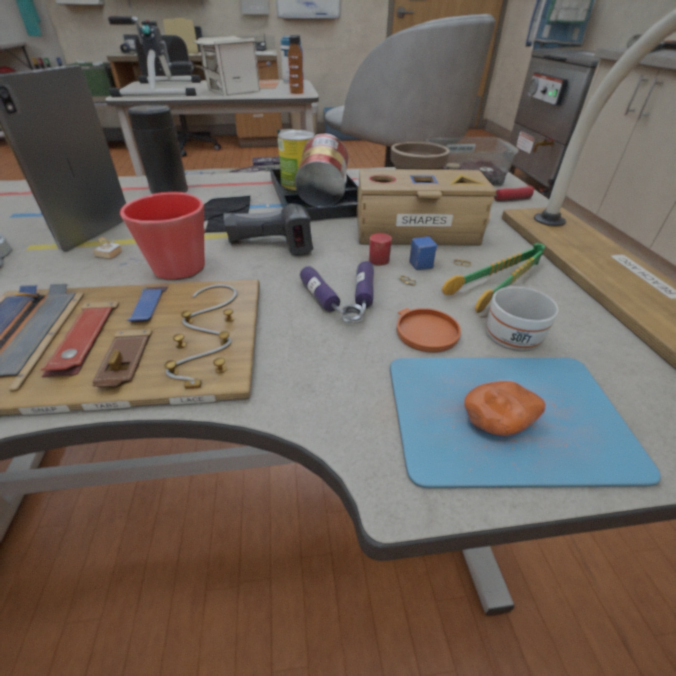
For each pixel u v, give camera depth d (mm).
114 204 724
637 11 2591
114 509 1104
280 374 445
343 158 766
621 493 339
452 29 1788
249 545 1033
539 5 2884
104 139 677
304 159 743
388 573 984
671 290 550
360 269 577
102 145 676
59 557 1007
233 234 663
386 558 318
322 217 762
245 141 3886
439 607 929
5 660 849
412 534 312
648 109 1938
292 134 842
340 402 415
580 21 2814
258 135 3801
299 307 545
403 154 758
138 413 402
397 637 885
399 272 618
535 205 832
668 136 1850
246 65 1849
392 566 997
